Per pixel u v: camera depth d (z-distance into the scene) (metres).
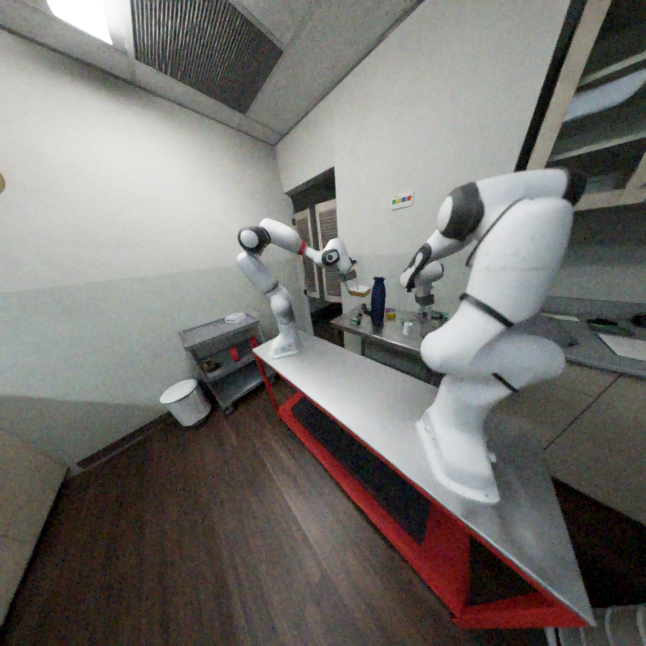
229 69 0.912
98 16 0.640
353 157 1.150
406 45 0.795
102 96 0.887
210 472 1.082
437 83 0.775
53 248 0.883
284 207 1.816
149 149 1.043
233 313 1.668
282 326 0.898
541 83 0.611
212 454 1.181
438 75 0.765
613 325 0.808
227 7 0.686
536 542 0.312
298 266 2.151
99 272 1.010
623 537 0.734
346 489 0.863
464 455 0.384
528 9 0.577
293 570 0.724
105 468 1.153
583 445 0.733
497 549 0.313
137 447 1.269
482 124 0.734
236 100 1.096
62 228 0.889
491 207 0.281
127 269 1.089
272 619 0.630
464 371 0.326
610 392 0.624
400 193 1.035
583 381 0.659
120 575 0.747
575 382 0.675
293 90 1.061
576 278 0.903
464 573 0.612
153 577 0.736
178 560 0.773
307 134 1.316
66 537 0.868
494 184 0.283
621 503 0.721
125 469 1.138
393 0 0.707
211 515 0.900
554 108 0.610
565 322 0.870
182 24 0.730
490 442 0.469
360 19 0.757
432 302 0.786
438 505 0.384
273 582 0.701
